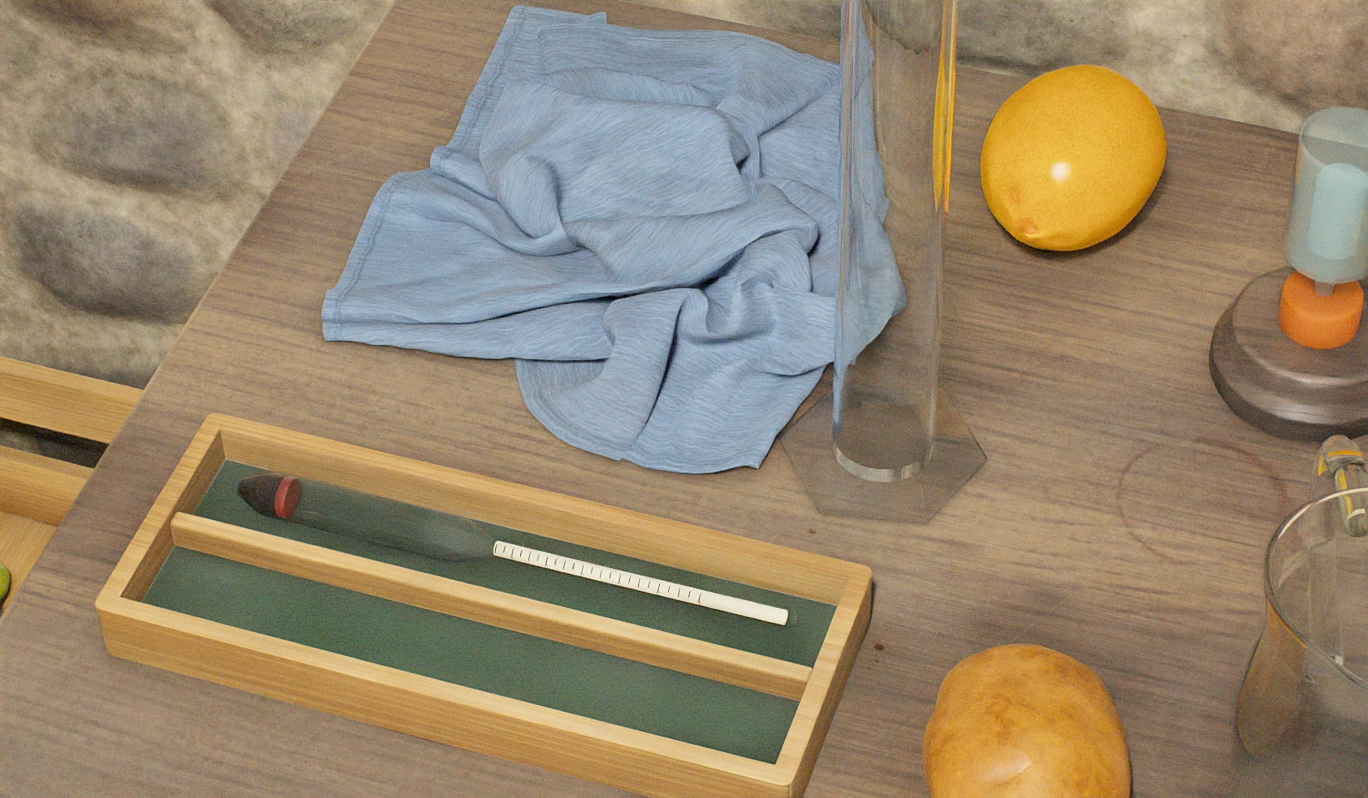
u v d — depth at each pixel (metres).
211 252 1.700
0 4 1.615
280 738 1.125
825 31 1.440
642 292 1.262
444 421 1.241
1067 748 1.033
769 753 1.101
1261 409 1.221
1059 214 1.263
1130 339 1.268
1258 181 1.338
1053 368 1.257
